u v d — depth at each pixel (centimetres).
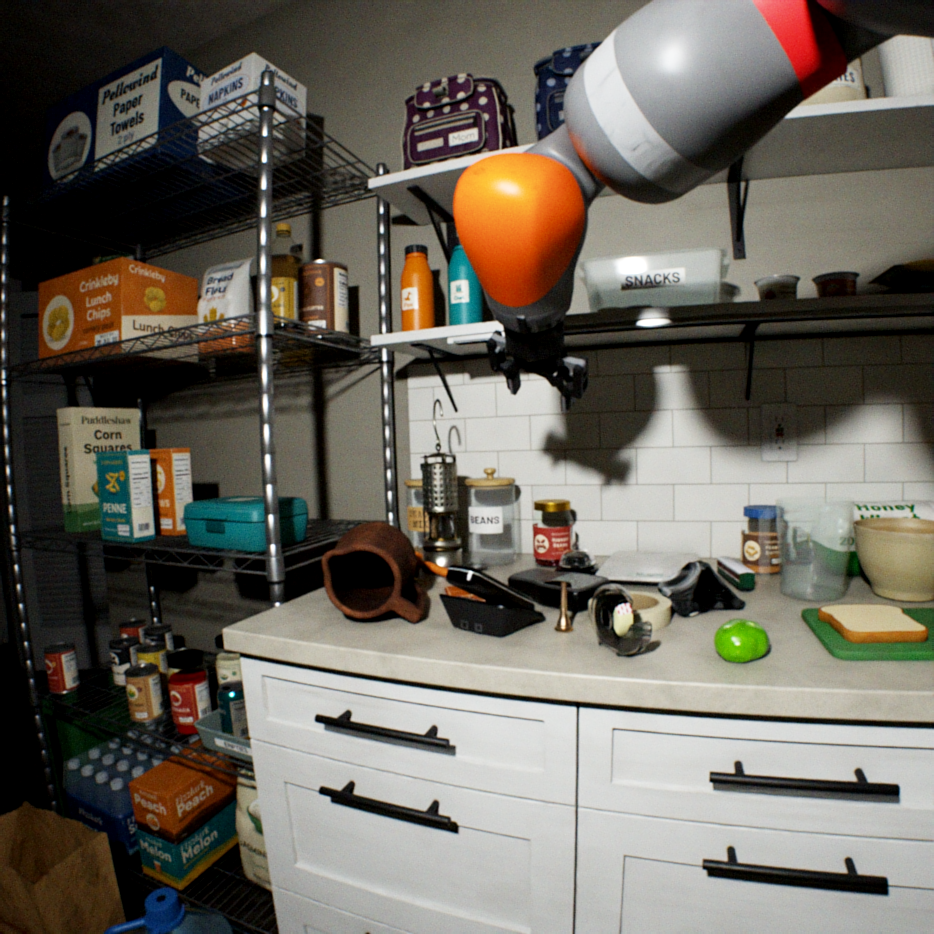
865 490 99.4
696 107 33.9
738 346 106.4
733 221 105.2
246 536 97.1
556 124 97.3
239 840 115.9
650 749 59.9
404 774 70.6
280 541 93.9
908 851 49.5
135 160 112.0
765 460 105.5
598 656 63.9
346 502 141.5
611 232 114.6
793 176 100.8
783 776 54.8
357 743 72.9
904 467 96.5
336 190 133.7
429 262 129.6
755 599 81.2
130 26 139.8
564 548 109.4
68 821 110.8
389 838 73.2
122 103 113.0
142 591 172.5
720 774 54.1
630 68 34.7
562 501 111.5
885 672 52.0
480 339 101.6
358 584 90.7
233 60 148.0
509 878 67.1
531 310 60.5
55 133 122.1
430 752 69.6
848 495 100.6
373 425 137.4
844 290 84.1
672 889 59.6
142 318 122.3
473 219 51.3
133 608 174.9
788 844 54.0
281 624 79.0
